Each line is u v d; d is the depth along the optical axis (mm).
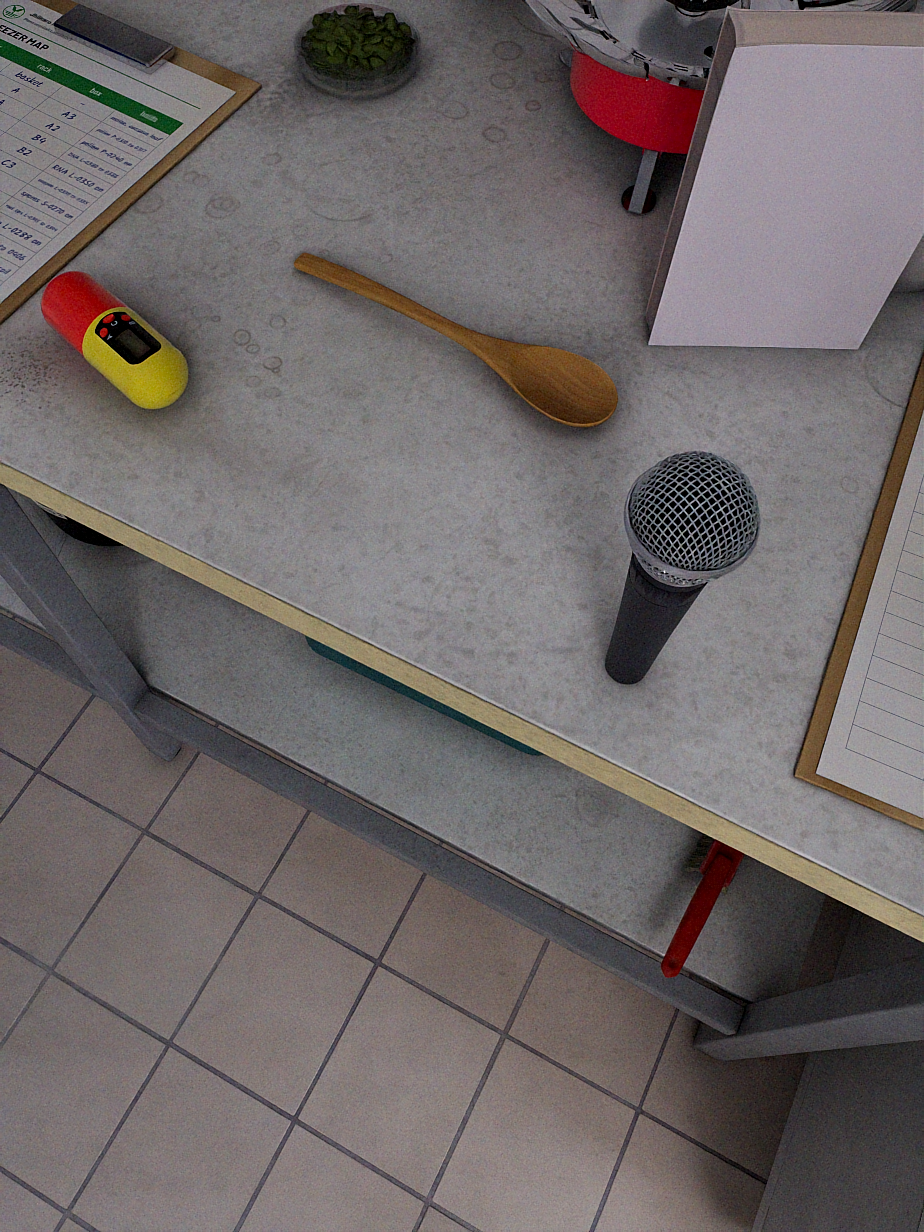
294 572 509
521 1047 1231
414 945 1284
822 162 468
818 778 461
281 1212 1146
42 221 615
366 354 577
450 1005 1252
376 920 1297
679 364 578
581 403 558
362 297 597
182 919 1293
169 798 1367
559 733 472
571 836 1132
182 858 1329
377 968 1270
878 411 565
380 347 579
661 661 490
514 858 1119
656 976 1069
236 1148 1174
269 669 1219
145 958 1270
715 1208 1156
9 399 556
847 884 446
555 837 1131
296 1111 1194
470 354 578
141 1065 1213
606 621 500
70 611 977
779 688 485
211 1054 1220
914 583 509
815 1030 841
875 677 485
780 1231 986
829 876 448
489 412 559
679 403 565
